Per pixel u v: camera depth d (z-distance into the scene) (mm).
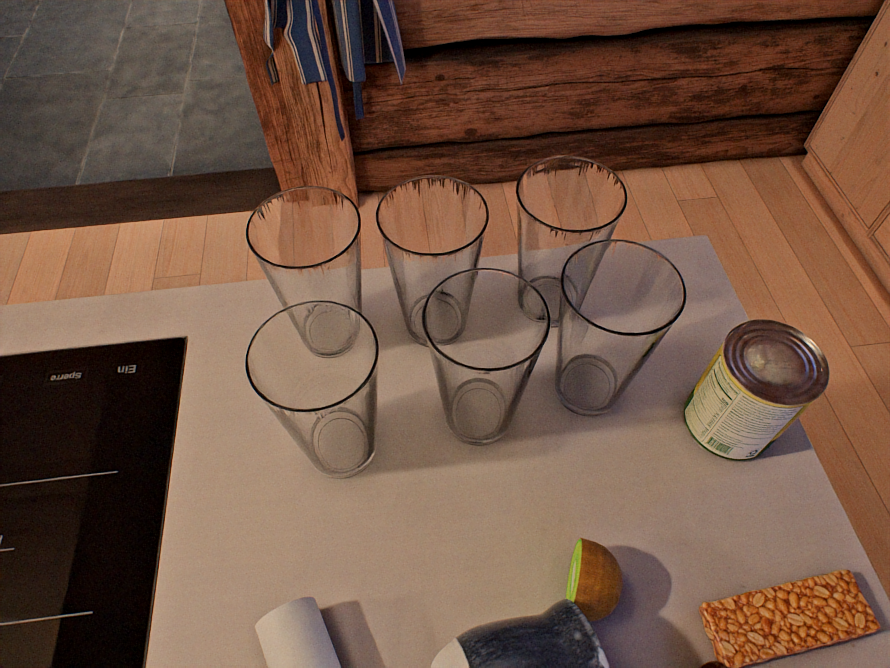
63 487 528
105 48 2548
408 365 594
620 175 2087
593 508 514
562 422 559
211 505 519
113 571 489
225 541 502
